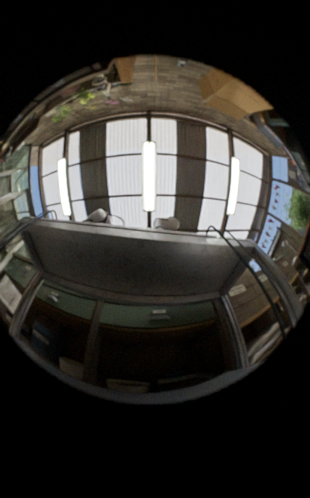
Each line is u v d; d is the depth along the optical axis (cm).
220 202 231.1
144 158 163.1
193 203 233.4
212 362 34.5
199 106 86.9
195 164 192.3
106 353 51.3
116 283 40.0
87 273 38.0
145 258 34.2
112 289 42.0
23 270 49.2
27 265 55.9
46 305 35.9
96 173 198.3
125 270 36.6
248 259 32.0
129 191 220.6
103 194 222.3
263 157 149.7
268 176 175.6
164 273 37.3
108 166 193.6
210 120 123.5
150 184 184.7
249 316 31.5
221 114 87.5
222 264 36.9
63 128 113.2
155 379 27.1
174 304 41.6
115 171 200.1
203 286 42.5
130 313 43.4
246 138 129.7
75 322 40.7
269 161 142.6
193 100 74.3
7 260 76.3
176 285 40.8
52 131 100.2
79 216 245.2
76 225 28.0
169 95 72.7
